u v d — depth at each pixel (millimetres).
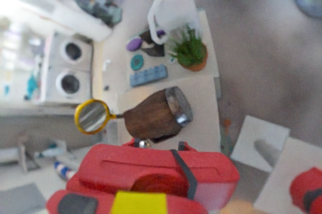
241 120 1076
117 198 66
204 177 111
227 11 1138
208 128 362
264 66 983
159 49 502
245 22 1054
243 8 1055
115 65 1890
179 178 114
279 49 908
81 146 1612
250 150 1009
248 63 1055
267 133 947
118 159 142
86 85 2108
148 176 112
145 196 70
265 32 964
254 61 1027
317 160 292
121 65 1825
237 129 1089
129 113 357
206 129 364
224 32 1161
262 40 983
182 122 300
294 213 303
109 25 1953
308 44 762
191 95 390
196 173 134
